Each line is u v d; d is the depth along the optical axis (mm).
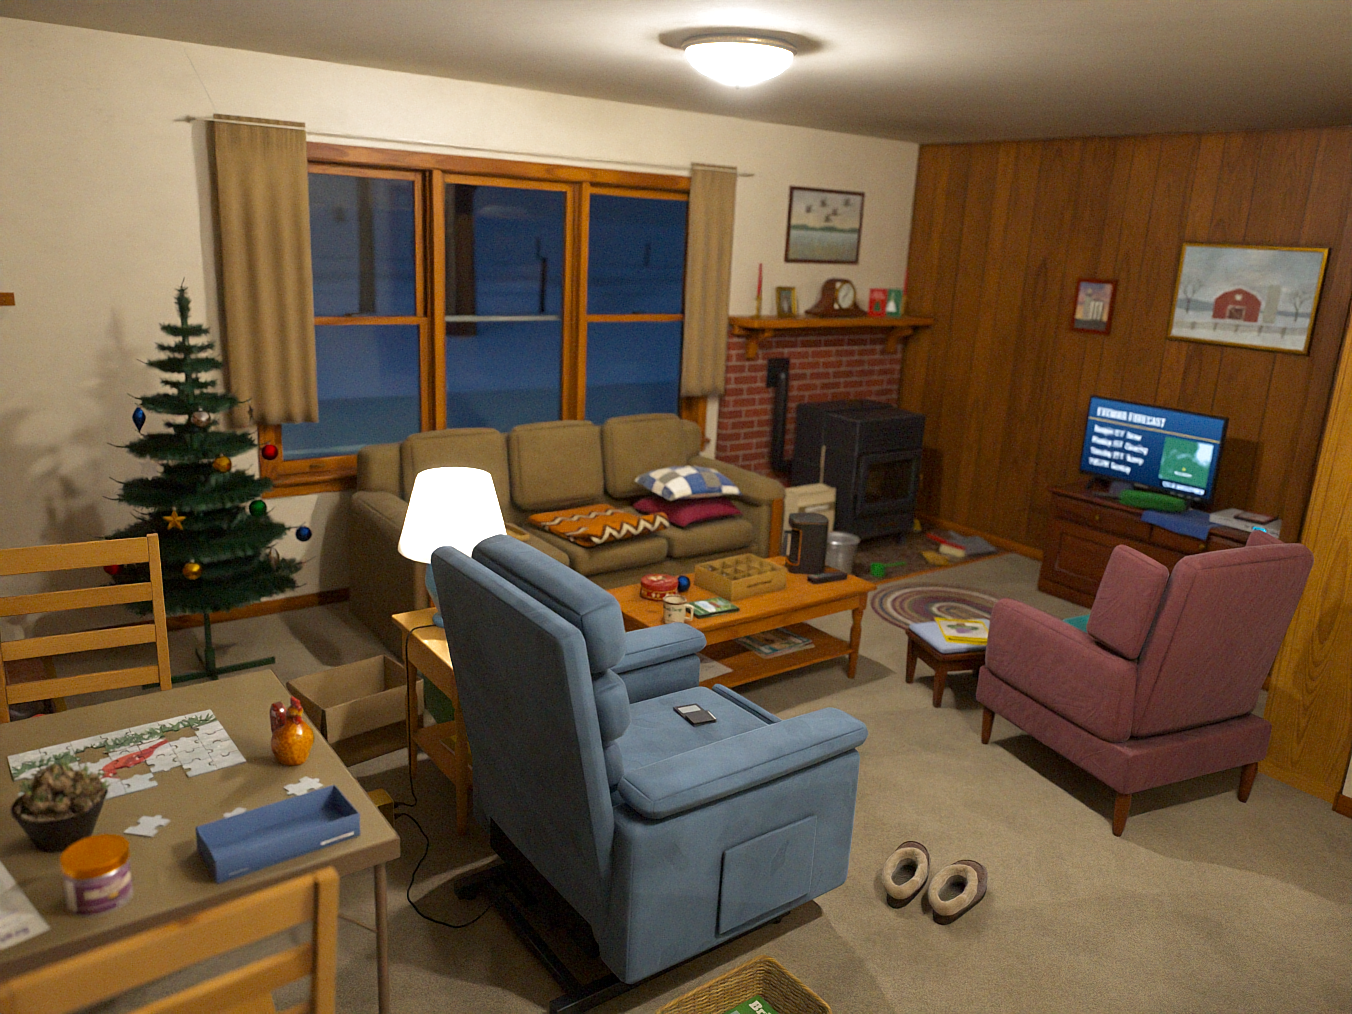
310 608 4804
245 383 4321
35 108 3740
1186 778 3325
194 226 4144
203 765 2084
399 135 4545
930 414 6673
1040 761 3736
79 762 2076
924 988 2568
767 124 5745
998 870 3071
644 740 2719
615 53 3701
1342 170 4603
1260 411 5007
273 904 1352
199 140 4081
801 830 2513
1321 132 4654
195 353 3754
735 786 2335
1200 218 5134
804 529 4279
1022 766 3693
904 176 6488
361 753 3471
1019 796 3491
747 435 6116
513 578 2364
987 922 2831
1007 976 2626
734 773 2351
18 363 3898
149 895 1690
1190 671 3164
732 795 2379
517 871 2696
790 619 4011
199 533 3898
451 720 3617
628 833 2225
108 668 4080
